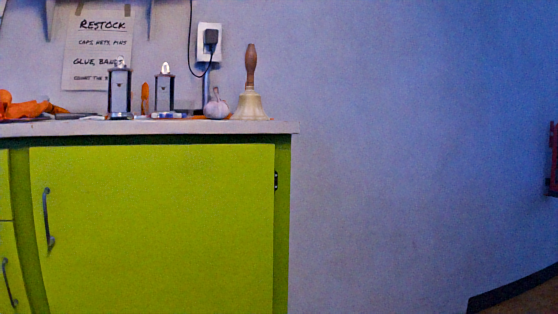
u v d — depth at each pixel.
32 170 0.662
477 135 1.604
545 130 1.800
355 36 1.352
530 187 1.788
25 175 0.674
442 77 1.505
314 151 1.339
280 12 1.249
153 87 1.137
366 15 1.359
